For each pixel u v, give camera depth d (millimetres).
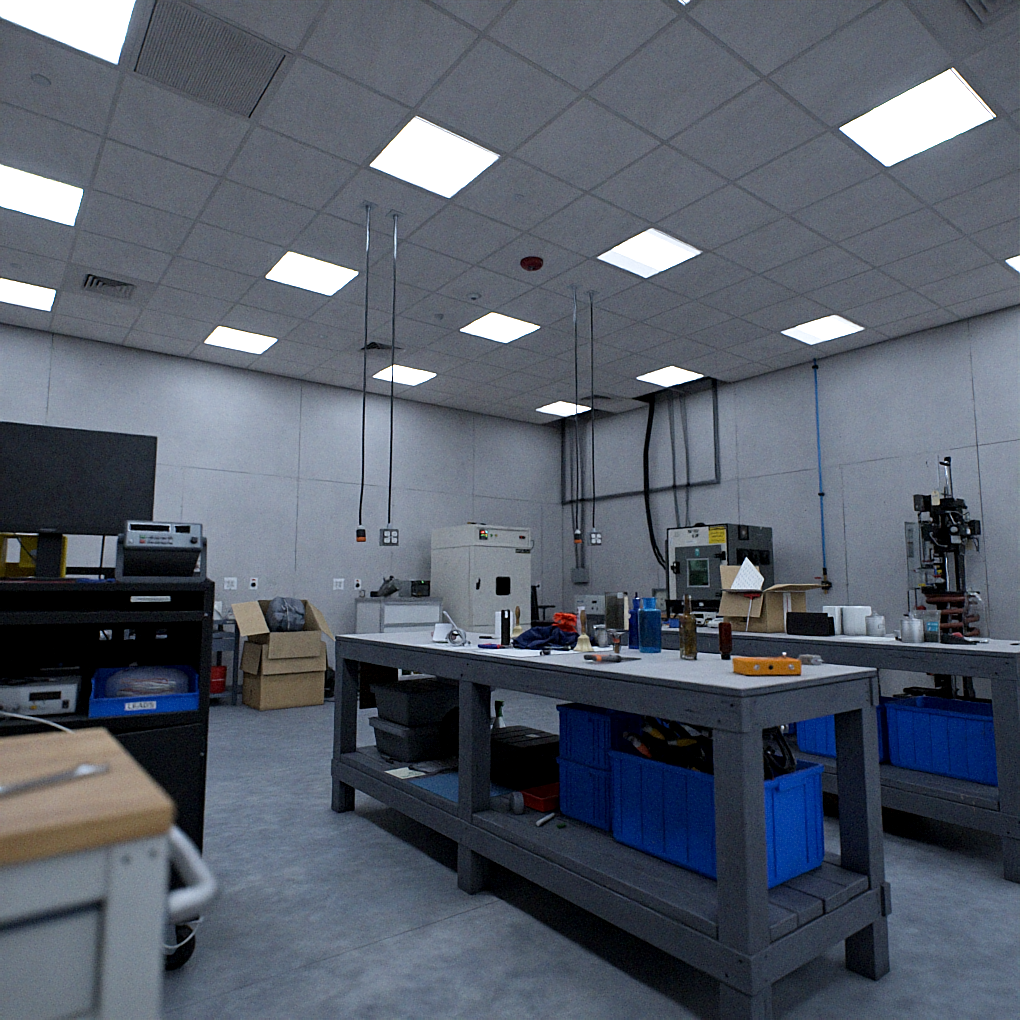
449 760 3316
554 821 2489
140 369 7068
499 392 8632
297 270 5338
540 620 9343
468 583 7812
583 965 2073
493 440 9753
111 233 4779
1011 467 5911
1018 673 2704
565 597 10258
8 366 6394
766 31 3040
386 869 2780
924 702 3516
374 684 3599
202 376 7432
